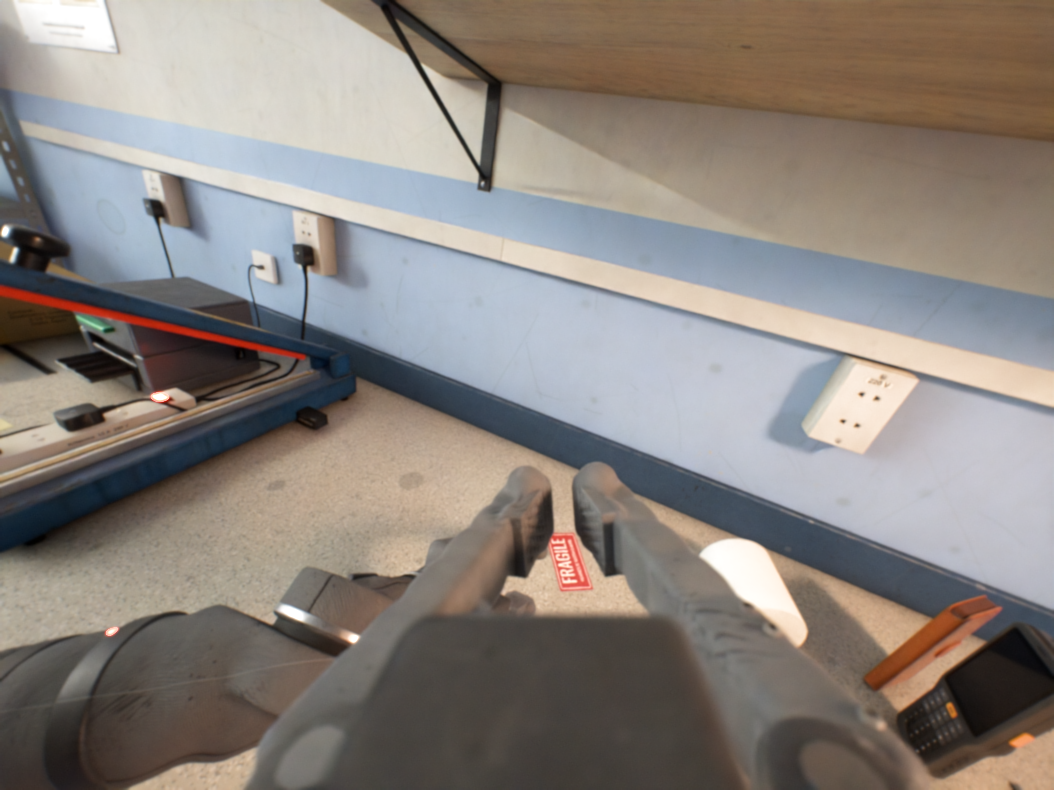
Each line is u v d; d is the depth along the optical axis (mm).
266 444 661
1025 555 523
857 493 581
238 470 597
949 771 381
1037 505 497
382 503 591
